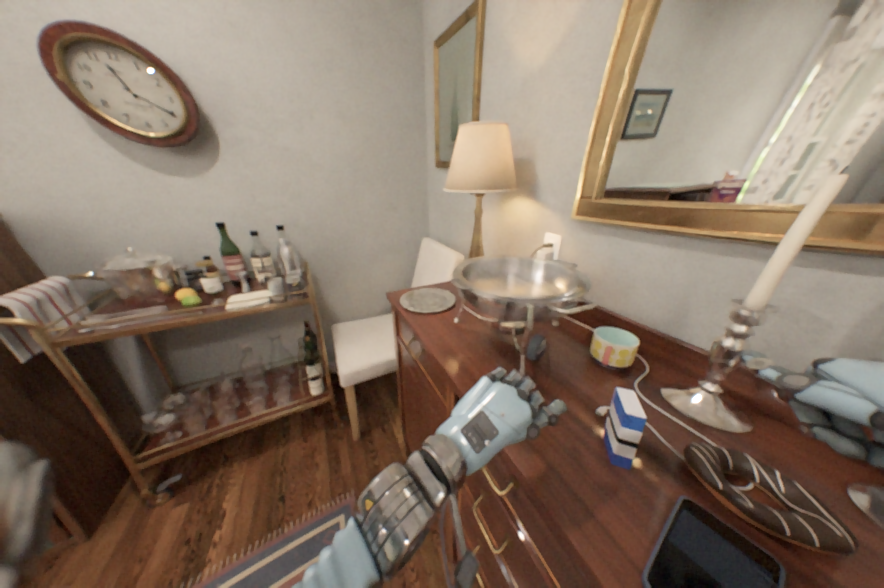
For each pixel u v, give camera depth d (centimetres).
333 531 119.1
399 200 174.1
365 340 155.8
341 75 141.6
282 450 151.5
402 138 162.3
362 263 178.7
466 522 80.6
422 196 179.4
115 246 132.5
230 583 109.6
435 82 143.5
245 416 142.1
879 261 48.6
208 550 118.6
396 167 166.4
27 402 111.7
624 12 66.8
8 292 113.7
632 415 42.6
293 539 117.9
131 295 119.9
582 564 37.5
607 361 63.2
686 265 65.7
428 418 95.8
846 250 47.8
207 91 126.3
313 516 124.4
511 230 114.4
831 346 53.1
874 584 38.7
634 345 64.3
